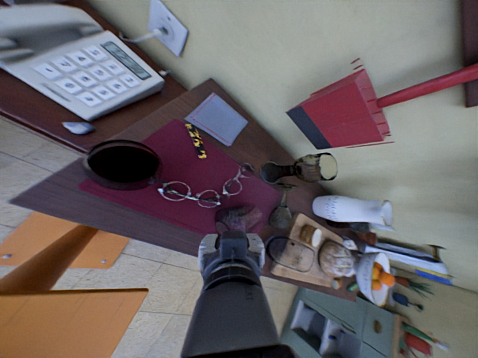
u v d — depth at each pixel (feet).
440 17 0.628
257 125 1.542
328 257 1.771
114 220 0.844
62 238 1.929
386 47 0.763
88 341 0.676
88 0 1.143
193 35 1.073
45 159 2.512
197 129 1.168
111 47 1.046
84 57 0.984
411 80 0.836
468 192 1.351
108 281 2.834
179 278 3.537
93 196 0.803
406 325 3.957
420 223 2.137
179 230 1.035
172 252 3.496
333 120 1.016
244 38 0.968
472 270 2.931
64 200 0.743
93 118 1.061
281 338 5.178
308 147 1.641
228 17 0.904
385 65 0.823
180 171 1.061
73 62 0.968
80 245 1.893
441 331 4.122
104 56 1.029
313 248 1.830
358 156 1.478
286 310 5.492
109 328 0.718
